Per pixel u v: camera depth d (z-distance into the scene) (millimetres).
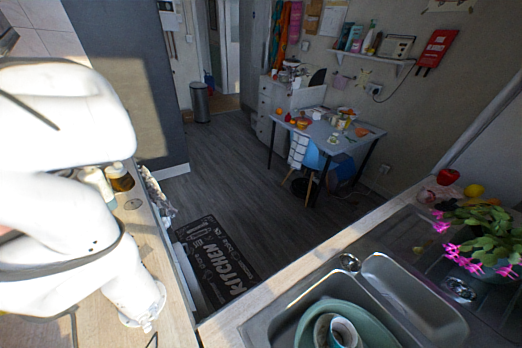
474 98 1646
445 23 1656
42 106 228
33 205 230
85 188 291
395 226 918
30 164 234
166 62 1822
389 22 1921
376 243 834
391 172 2305
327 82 2602
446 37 1641
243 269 1650
